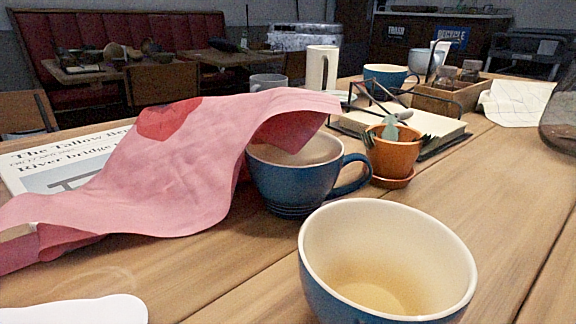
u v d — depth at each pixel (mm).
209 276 258
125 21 2765
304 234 199
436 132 500
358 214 237
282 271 265
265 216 333
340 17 4477
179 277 256
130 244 290
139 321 197
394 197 373
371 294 233
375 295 232
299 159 374
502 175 430
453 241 197
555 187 404
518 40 2433
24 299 235
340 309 155
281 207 313
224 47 2610
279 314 228
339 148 328
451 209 353
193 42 3211
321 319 173
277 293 244
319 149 362
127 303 209
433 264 214
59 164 415
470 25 2747
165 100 1572
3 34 2386
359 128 539
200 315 226
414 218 223
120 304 209
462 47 2842
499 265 278
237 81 2720
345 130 554
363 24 4868
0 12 2335
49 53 2466
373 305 224
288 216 322
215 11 3283
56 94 2402
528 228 326
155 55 1981
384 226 237
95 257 274
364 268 243
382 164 375
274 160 368
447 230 203
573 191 396
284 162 373
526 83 974
